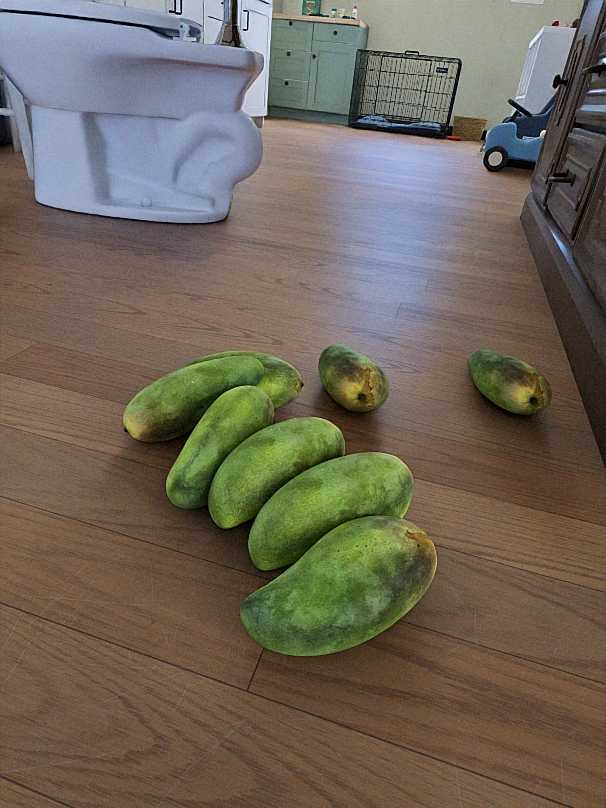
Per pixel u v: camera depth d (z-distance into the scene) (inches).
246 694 12.42
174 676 12.62
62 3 39.37
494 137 113.09
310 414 23.23
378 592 12.98
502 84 199.35
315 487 15.38
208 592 14.76
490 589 15.79
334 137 153.22
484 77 199.91
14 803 10.19
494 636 14.40
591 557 17.32
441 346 30.96
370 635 13.02
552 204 45.97
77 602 14.10
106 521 16.68
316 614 12.54
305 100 205.25
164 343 27.88
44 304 30.79
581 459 22.19
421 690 12.90
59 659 12.72
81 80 42.87
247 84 46.40
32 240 41.16
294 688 12.65
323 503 15.18
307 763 11.28
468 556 16.85
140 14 40.35
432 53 200.99
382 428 22.80
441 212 67.58
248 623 12.69
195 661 12.99
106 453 19.58
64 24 39.94
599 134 36.36
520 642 14.32
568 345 31.67
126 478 18.50
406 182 87.90
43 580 14.59
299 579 13.19
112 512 17.04
